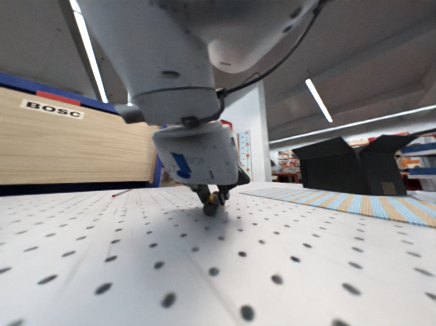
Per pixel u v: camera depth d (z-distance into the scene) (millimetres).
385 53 1673
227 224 131
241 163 1430
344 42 1718
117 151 605
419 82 2425
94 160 547
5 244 92
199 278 63
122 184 806
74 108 534
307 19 1465
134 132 667
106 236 105
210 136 106
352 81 2434
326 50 1830
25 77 2325
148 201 239
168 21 61
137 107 92
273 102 2938
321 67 2120
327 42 1719
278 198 261
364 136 4164
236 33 75
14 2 1331
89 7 57
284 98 2727
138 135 677
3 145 411
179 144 116
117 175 589
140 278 63
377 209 182
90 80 2209
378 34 1618
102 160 564
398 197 294
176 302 51
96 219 144
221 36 81
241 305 50
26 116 450
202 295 54
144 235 107
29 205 205
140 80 73
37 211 173
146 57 66
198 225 128
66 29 1412
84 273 66
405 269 70
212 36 81
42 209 183
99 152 562
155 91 79
